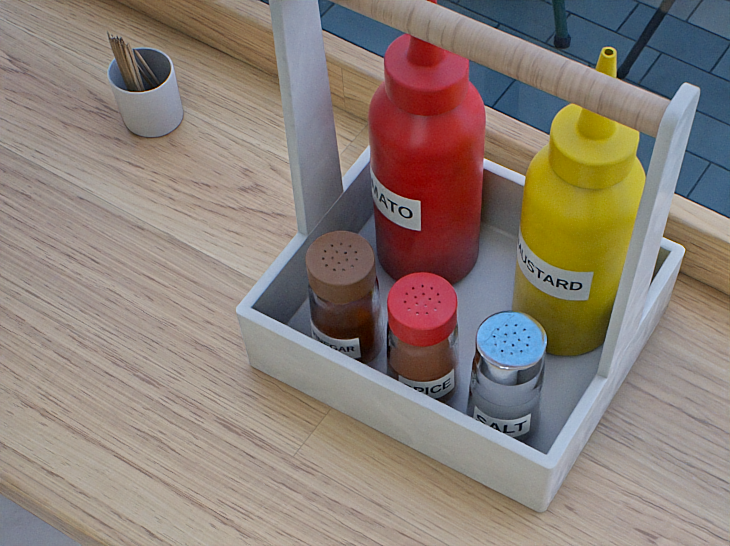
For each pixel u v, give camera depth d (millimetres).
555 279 608
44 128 754
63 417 652
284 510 628
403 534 623
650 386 670
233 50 779
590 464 645
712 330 689
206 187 733
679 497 637
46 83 772
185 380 666
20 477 634
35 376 665
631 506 633
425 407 597
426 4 488
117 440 646
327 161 626
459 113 584
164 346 676
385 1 490
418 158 590
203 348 676
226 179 737
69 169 738
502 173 672
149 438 647
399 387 602
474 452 610
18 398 658
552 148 552
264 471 639
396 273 684
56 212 721
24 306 687
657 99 465
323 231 663
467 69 569
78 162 741
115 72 734
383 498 632
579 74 470
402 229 644
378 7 492
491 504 632
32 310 686
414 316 582
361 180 678
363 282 596
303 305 684
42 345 675
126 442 646
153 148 748
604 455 648
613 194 562
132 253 708
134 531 620
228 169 741
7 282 695
